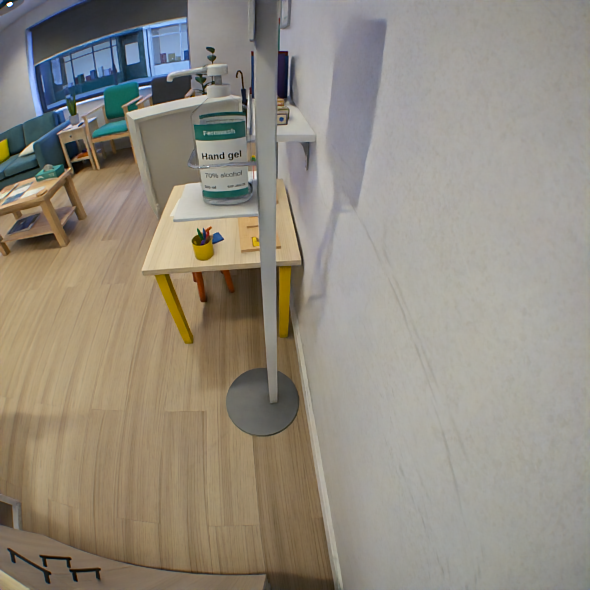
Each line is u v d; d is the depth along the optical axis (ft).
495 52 0.395
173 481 2.789
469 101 0.535
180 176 6.172
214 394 3.646
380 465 1.228
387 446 1.157
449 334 0.738
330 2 1.316
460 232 0.666
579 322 0.331
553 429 0.357
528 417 0.431
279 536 2.436
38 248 5.698
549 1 0.167
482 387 0.591
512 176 0.464
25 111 7.733
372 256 1.284
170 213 3.735
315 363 2.936
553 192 0.368
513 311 0.500
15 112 7.522
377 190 1.160
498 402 0.530
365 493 1.425
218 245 3.262
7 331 3.944
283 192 4.183
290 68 3.158
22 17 4.148
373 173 1.179
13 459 2.405
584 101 0.233
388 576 0.957
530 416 0.426
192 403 3.530
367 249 1.339
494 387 0.549
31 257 5.456
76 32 6.363
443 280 0.759
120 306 4.601
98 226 6.305
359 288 1.490
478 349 0.614
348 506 1.778
